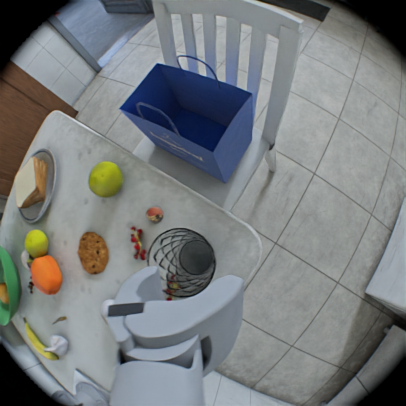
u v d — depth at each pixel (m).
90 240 0.389
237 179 0.642
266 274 1.001
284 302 0.964
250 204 1.062
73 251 0.406
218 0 0.295
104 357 0.361
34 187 0.392
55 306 0.399
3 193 1.050
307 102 1.082
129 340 0.121
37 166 0.414
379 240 0.907
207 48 0.451
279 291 0.977
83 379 0.351
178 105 0.686
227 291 0.179
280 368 0.902
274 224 1.029
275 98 0.457
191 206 0.373
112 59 1.418
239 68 1.187
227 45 0.412
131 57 1.374
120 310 0.146
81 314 0.384
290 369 0.890
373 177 0.958
